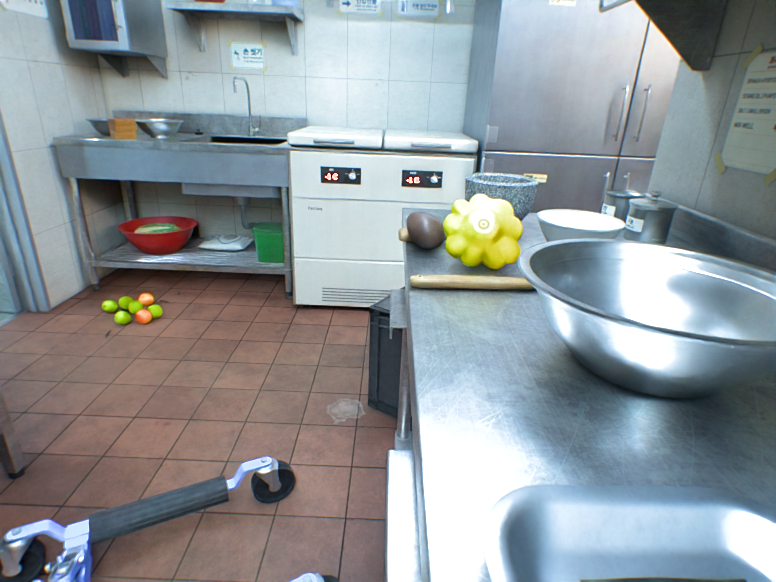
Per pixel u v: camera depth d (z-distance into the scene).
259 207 3.107
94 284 2.706
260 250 2.717
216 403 1.783
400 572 0.363
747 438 0.386
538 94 2.094
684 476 0.343
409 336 0.570
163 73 2.758
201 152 2.399
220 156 2.405
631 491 0.298
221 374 1.967
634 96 2.091
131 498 1.354
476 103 2.462
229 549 1.215
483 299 0.637
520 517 0.278
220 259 2.792
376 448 1.588
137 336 2.240
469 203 0.767
